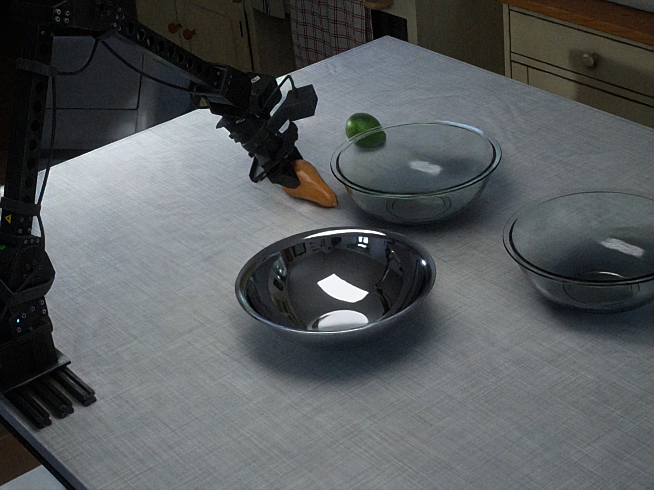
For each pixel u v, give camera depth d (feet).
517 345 6.230
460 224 7.283
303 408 5.968
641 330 6.235
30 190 6.128
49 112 10.691
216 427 5.909
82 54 10.717
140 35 6.714
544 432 5.651
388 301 6.581
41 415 6.024
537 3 10.334
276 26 13.503
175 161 8.338
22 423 6.078
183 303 6.851
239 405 6.035
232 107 7.444
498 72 12.156
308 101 7.323
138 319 6.759
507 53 10.945
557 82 10.610
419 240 7.175
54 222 7.780
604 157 7.808
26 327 6.177
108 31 6.370
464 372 6.085
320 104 8.884
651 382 5.880
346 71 9.338
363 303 6.648
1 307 6.321
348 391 6.046
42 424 6.016
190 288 6.975
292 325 6.515
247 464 5.662
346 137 8.396
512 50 10.882
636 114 10.064
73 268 7.283
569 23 10.247
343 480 5.509
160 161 8.359
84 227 7.688
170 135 8.688
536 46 10.639
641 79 9.884
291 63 13.798
